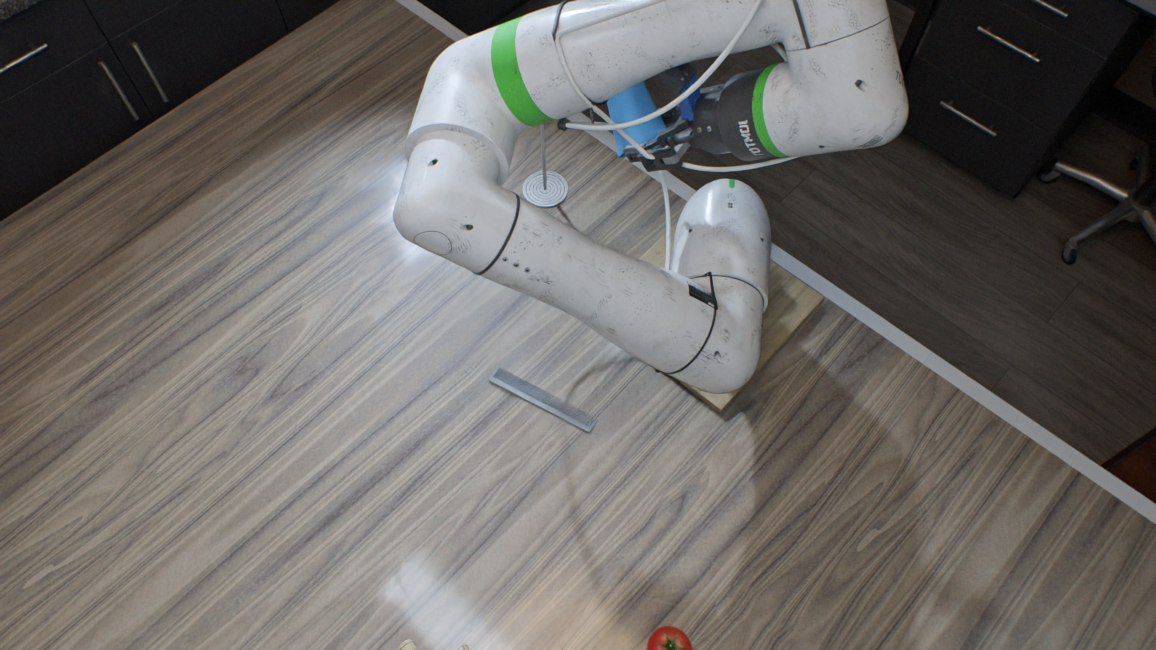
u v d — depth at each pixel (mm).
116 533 1249
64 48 1836
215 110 1650
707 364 1108
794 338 1405
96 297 1445
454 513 1263
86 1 1808
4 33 1729
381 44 1736
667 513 1263
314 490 1280
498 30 1009
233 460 1304
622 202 1541
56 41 1814
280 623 1188
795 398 1353
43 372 1377
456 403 1349
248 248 1493
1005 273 2444
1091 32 2023
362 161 1588
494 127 998
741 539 1244
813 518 1259
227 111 1648
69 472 1295
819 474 1292
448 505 1269
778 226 2525
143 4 1904
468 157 973
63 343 1402
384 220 1522
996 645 1172
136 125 2079
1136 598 1203
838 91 865
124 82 1986
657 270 1086
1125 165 2636
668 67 958
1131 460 1816
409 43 1737
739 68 2838
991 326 2360
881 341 1402
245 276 1465
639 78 970
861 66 851
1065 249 2435
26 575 1220
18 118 1857
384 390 1360
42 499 1274
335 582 1215
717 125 1006
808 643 1174
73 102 1925
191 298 1444
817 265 2458
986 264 2459
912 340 1407
